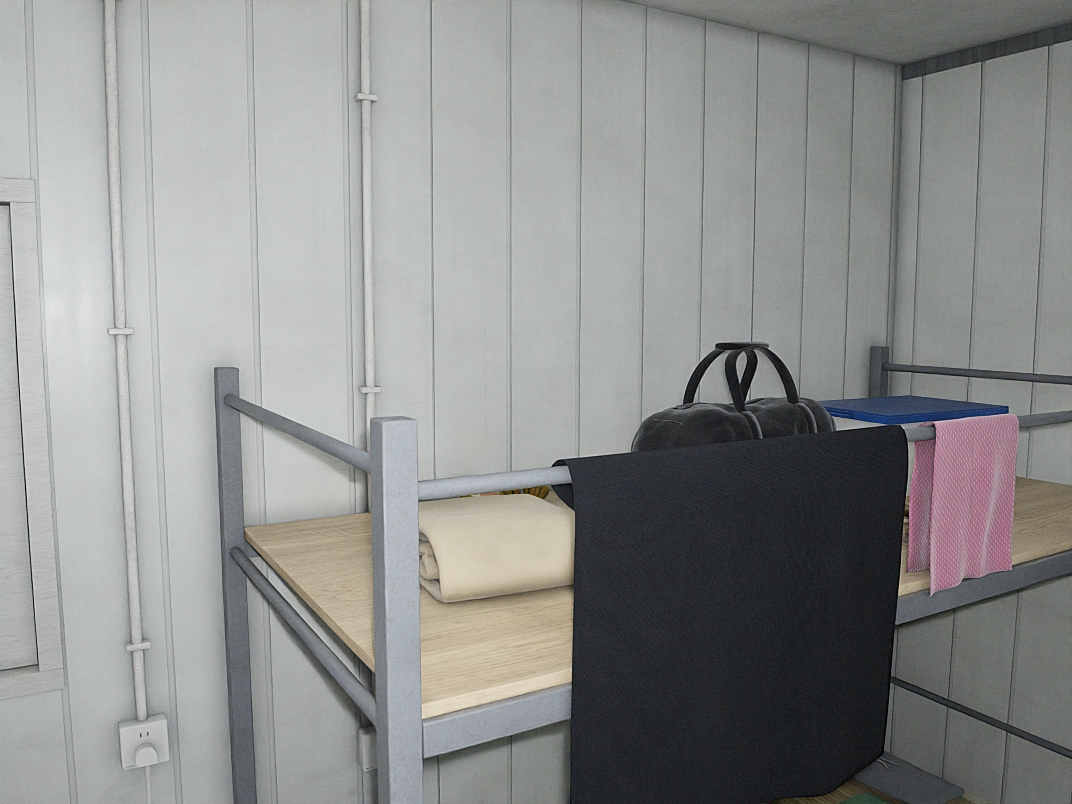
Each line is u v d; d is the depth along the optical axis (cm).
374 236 182.8
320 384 179.9
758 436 171.6
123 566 163.8
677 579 109.9
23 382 152.1
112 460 161.1
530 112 198.6
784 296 244.5
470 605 128.5
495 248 197.4
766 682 121.6
